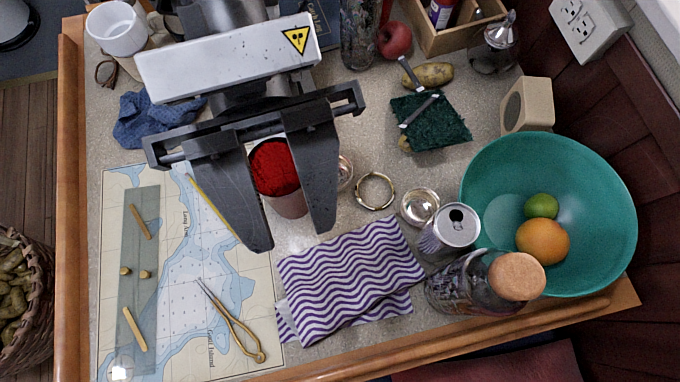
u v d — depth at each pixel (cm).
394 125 64.5
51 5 173.0
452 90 66.7
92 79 69.0
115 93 67.9
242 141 24.8
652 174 49.5
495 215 58.0
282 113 23.7
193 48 17.3
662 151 47.3
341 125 64.7
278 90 22.8
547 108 54.8
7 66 161.5
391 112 65.4
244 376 51.5
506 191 59.1
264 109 23.4
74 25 73.5
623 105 51.3
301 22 17.9
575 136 61.6
